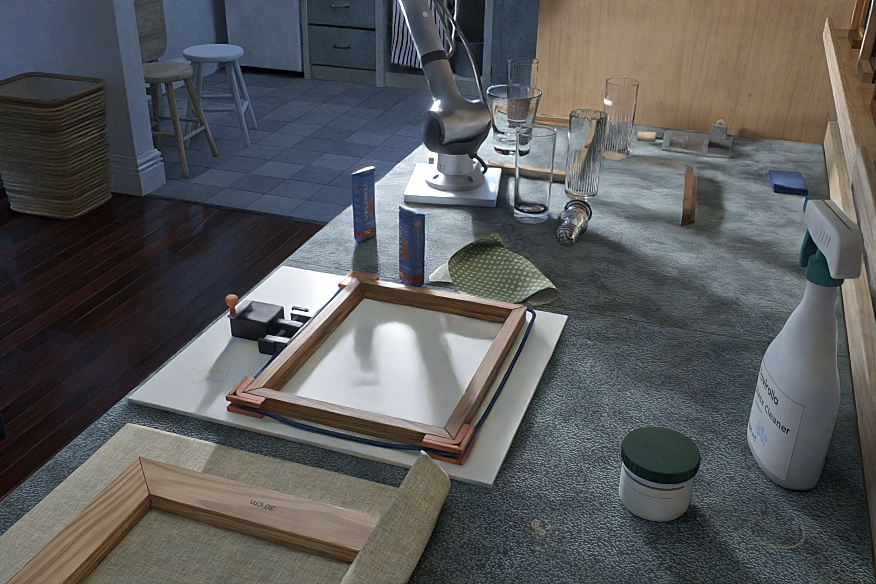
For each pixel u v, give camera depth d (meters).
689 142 1.823
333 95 5.342
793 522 0.827
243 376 1.023
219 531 0.805
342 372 1.034
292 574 0.760
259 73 5.795
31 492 0.850
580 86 1.995
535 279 1.224
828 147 1.738
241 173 4.118
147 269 3.213
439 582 0.755
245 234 3.502
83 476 0.870
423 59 1.511
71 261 3.263
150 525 0.811
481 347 1.088
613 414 0.977
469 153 1.529
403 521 0.772
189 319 2.892
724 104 1.908
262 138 4.588
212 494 0.822
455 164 1.530
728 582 0.760
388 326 1.131
